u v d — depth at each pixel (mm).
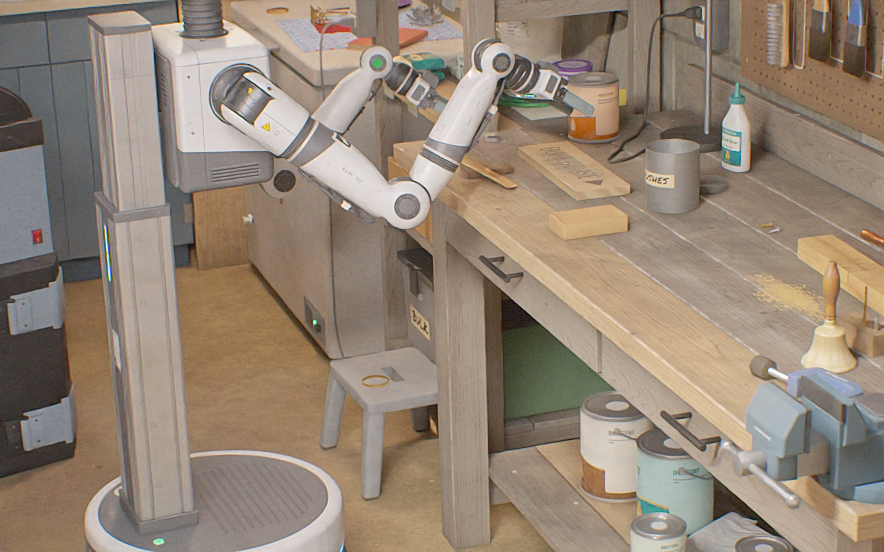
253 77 3520
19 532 4493
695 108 4310
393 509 4546
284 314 5789
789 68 3878
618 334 3114
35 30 5784
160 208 3697
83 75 5871
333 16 5626
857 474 2480
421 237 4832
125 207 3686
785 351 2979
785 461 2452
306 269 5447
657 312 3154
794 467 2459
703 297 3213
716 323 3101
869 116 3613
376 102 5033
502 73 3578
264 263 5947
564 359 4703
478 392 4240
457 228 4014
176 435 3855
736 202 3693
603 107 4088
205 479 4119
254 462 4188
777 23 3789
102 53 3610
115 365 3870
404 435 4940
